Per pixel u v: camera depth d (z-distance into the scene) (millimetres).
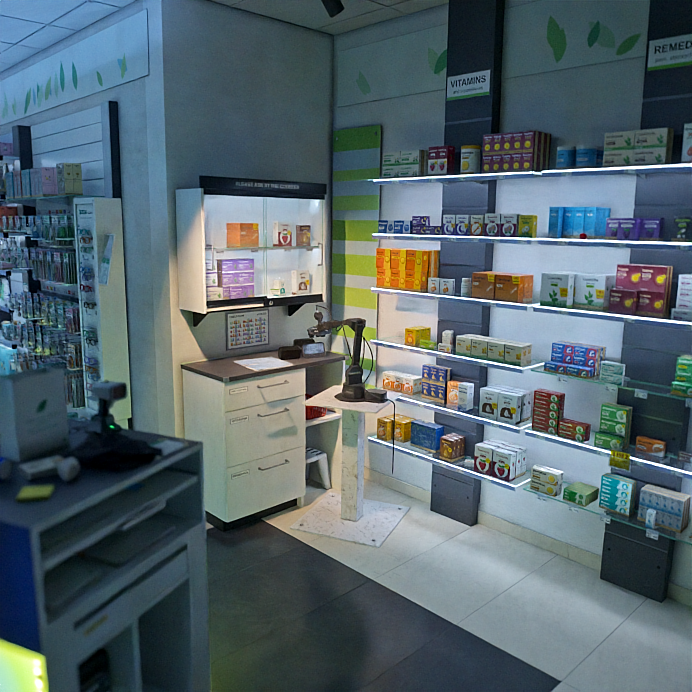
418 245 3855
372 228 4077
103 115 3812
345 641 2673
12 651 1594
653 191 2779
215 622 2788
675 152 2696
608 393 3115
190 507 2143
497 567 3272
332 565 3276
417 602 2959
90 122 4029
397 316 4042
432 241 3776
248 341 4014
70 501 1633
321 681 2432
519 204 3342
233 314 3909
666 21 2657
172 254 3582
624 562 3068
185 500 2146
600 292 2923
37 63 4614
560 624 2799
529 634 2729
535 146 3033
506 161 3127
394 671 2493
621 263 2996
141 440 2041
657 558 2950
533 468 3204
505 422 3299
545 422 3132
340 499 4037
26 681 1592
